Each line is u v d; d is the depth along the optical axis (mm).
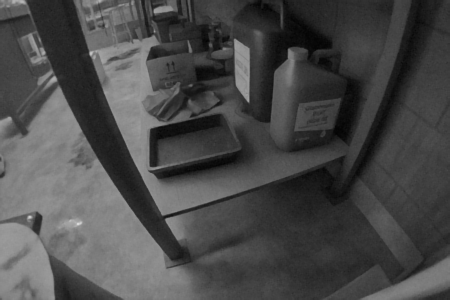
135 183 329
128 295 492
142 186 355
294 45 540
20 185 815
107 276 530
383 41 400
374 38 422
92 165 894
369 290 311
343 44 532
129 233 643
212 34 1146
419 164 397
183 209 488
